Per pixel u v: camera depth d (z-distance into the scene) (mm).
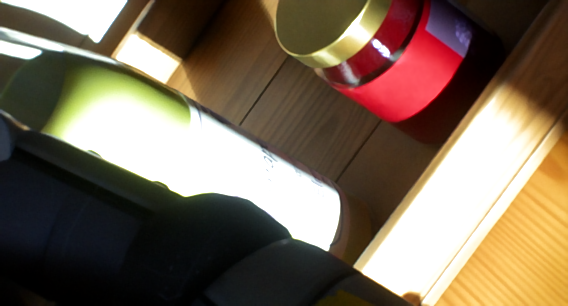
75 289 145
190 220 140
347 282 133
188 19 835
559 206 586
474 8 670
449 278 611
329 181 641
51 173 149
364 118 695
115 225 144
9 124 154
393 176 660
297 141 728
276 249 137
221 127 586
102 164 149
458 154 579
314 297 130
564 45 578
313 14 594
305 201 610
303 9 601
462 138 577
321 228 614
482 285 599
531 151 598
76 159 150
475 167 587
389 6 577
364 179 675
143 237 141
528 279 581
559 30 573
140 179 147
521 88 578
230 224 140
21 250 148
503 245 600
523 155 597
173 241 139
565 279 567
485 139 582
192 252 138
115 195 146
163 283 138
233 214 141
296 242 140
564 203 585
